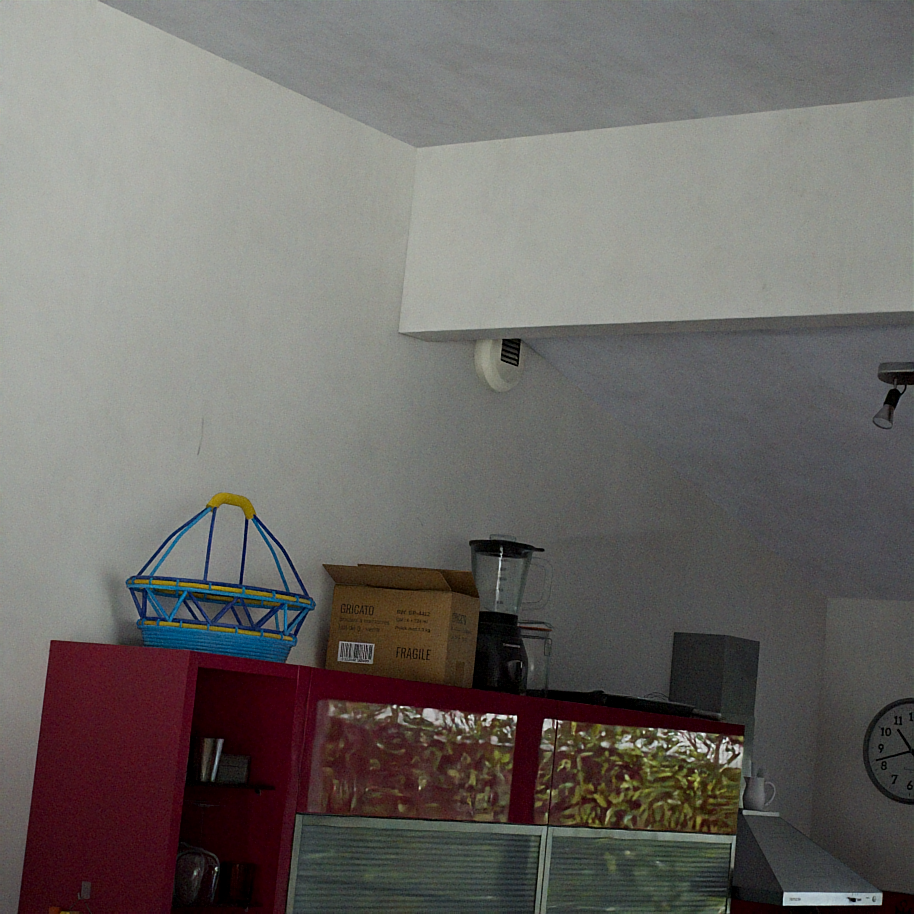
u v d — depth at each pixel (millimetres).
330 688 4238
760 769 6324
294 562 4710
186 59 4432
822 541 6294
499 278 4855
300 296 4724
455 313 4912
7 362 4044
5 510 4041
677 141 4634
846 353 5017
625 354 5340
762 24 3992
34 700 4101
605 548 5729
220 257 4516
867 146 4363
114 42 4266
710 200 4561
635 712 5157
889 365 5002
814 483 5864
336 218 4823
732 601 6285
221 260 4519
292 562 4705
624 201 4689
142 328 4331
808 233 4410
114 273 4268
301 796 4168
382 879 4377
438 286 4954
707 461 5904
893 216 4303
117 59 4273
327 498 4800
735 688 5956
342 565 4637
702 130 4601
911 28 3936
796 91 4363
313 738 4196
